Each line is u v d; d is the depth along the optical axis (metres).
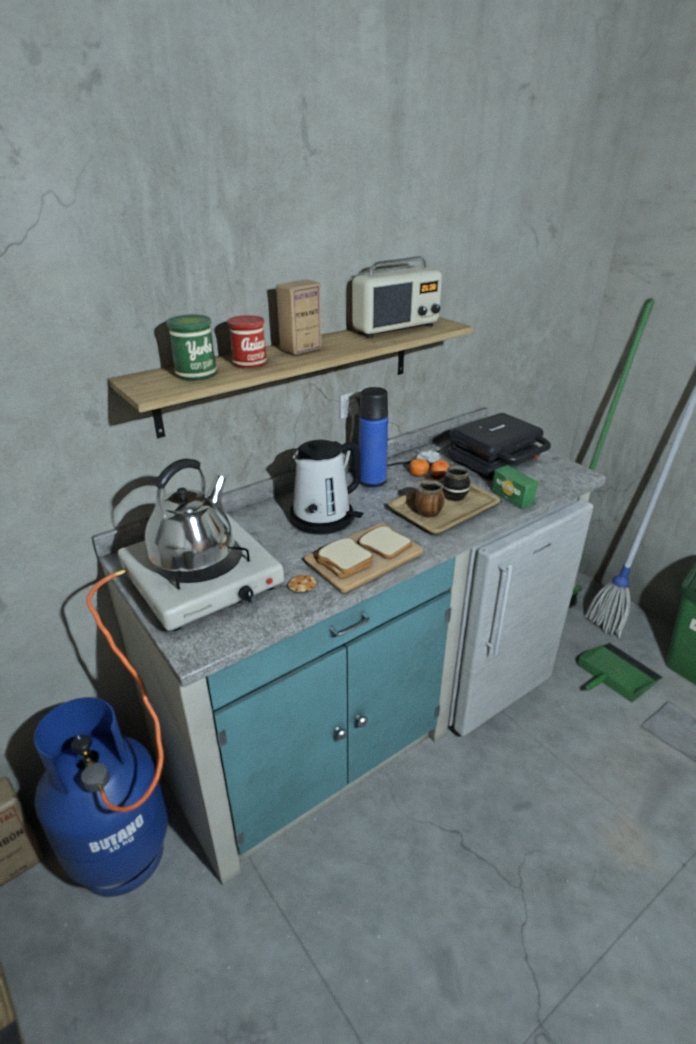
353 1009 1.528
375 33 1.462
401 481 1.958
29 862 1.796
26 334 1.304
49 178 1.209
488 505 1.792
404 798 2.005
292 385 1.761
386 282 1.645
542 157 1.943
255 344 1.477
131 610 1.472
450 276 1.933
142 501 1.640
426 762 2.118
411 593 1.682
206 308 1.512
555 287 2.256
